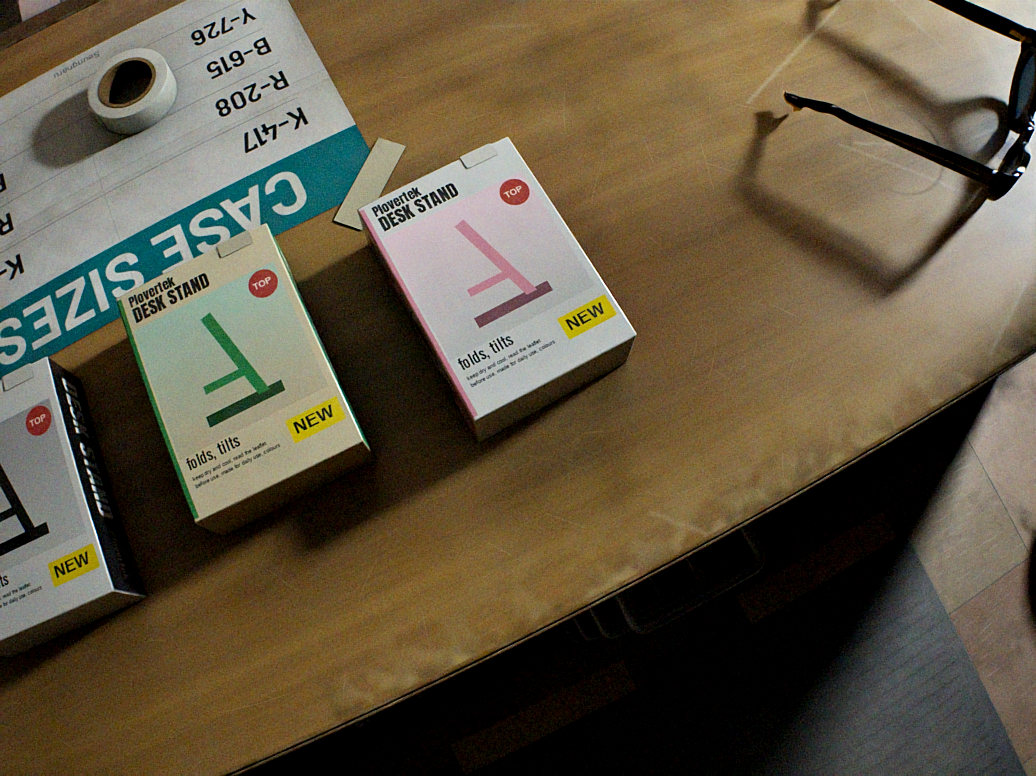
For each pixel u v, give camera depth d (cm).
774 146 48.1
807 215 46.7
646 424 43.0
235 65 49.7
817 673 125.8
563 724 123.6
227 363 39.6
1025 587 129.9
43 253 45.8
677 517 41.5
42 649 39.0
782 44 50.6
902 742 122.2
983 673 125.7
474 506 41.6
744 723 123.6
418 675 39.1
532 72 49.5
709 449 42.6
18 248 45.9
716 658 126.7
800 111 49.0
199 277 40.9
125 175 47.3
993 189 43.2
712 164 47.7
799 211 46.8
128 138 48.2
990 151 48.5
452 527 41.3
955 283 45.6
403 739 123.1
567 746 122.7
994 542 132.4
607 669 126.5
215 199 46.8
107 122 47.1
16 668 38.7
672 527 41.4
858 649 126.9
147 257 45.7
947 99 49.7
